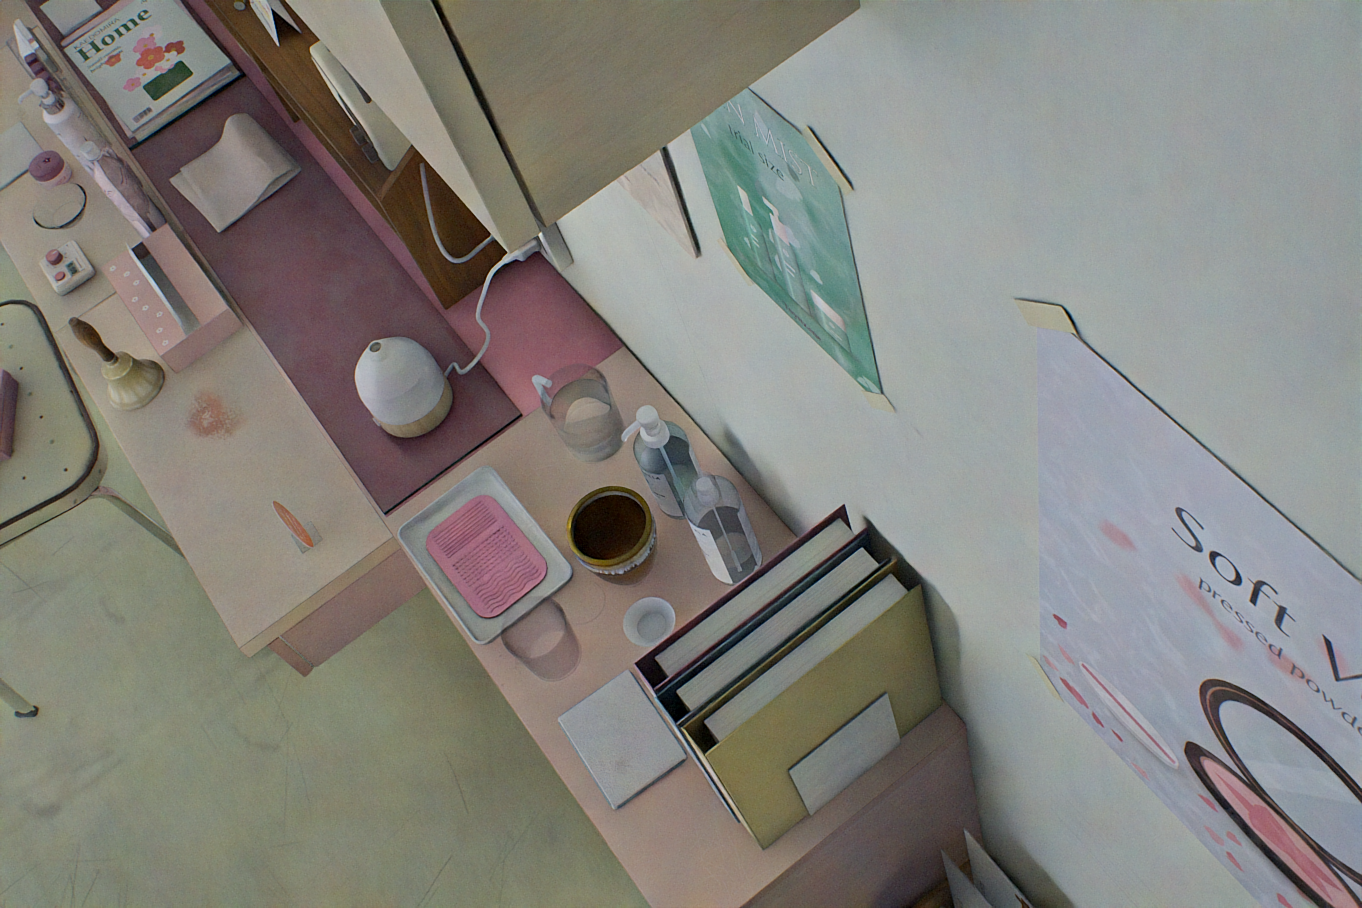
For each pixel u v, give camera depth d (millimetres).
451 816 2412
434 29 563
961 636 1328
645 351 1790
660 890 1520
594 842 2342
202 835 2485
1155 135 556
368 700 2547
